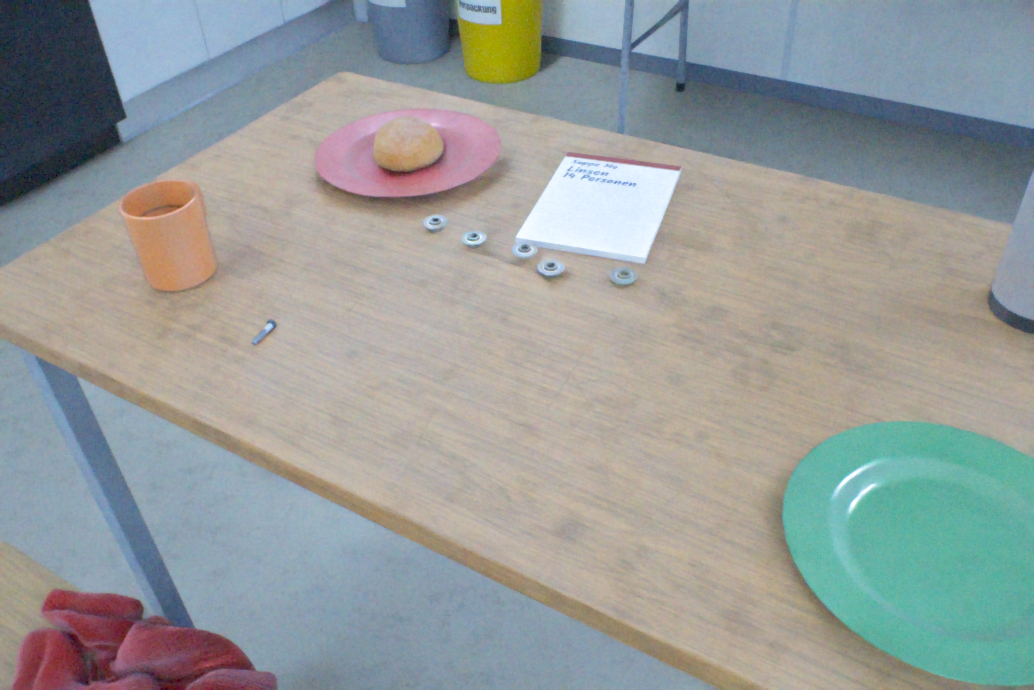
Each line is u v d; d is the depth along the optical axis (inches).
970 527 26.76
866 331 34.32
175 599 53.36
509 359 33.81
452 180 43.05
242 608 60.27
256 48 129.45
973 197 97.27
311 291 37.65
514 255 39.16
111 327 36.24
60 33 99.76
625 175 43.59
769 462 29.35
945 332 34.11
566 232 39.85
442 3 127.88
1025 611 24.47
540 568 26.47
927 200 97.10
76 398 42.67
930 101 108.13
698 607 25.24
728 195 42.42
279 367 33.94
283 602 60.54
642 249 38.61
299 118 50.57
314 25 138.14
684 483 28.80
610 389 32.34
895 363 32.85
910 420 30.58
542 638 57.75
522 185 43.82
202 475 69.77
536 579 26.19
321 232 41.19
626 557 26.66
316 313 36.46
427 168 45.09
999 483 27.59
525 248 38.99
